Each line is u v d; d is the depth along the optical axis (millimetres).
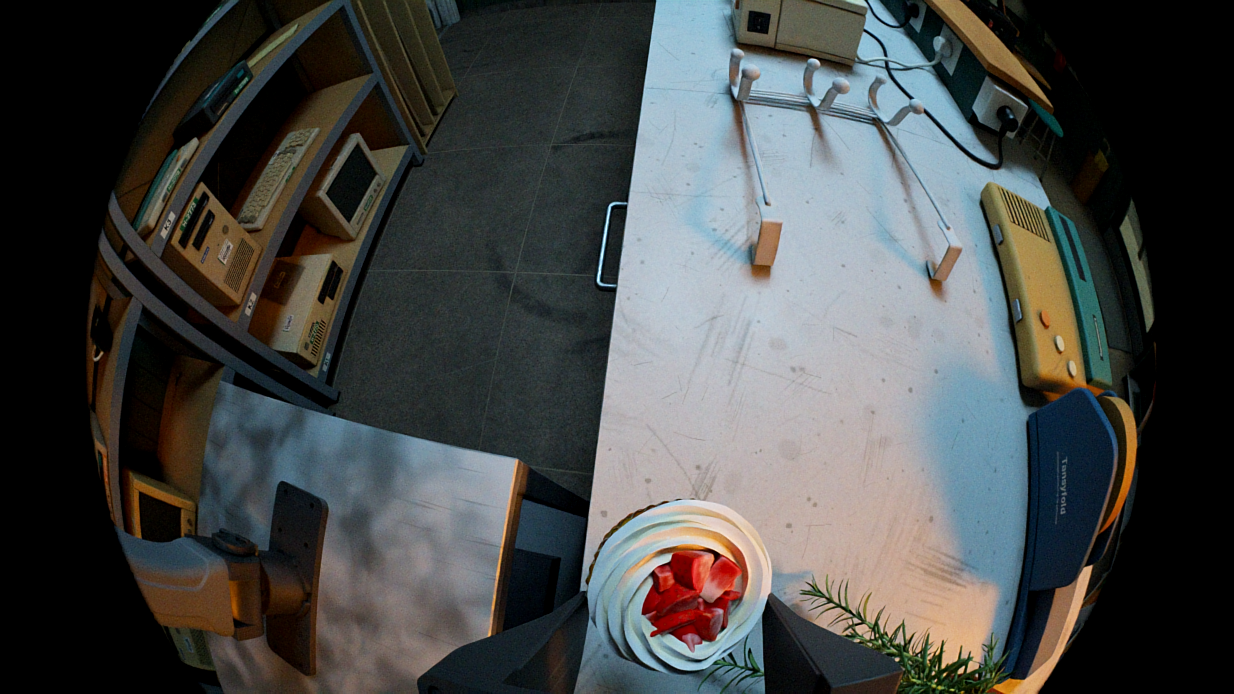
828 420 342
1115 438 164
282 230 995
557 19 2160
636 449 344
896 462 324
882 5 646
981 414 330
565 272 1477
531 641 110
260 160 1124
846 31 458
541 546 972
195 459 732
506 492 347
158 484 567
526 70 1942
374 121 1537
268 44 815
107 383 385
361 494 349
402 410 1338
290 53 771
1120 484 142
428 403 1342
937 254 393
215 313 771
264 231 970
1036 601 224
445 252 1543
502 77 1935
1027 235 355
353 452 363
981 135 473
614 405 357
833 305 378
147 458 687
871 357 358
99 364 416
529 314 1430
